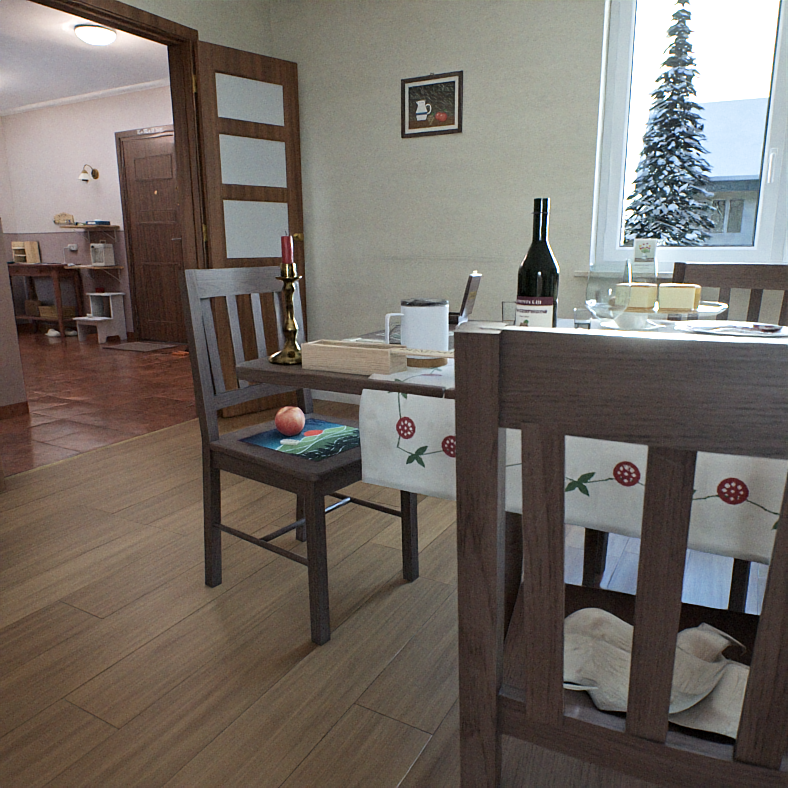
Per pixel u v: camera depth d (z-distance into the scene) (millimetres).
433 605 1771
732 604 1677
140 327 6812
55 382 4724
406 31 3377
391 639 1619
